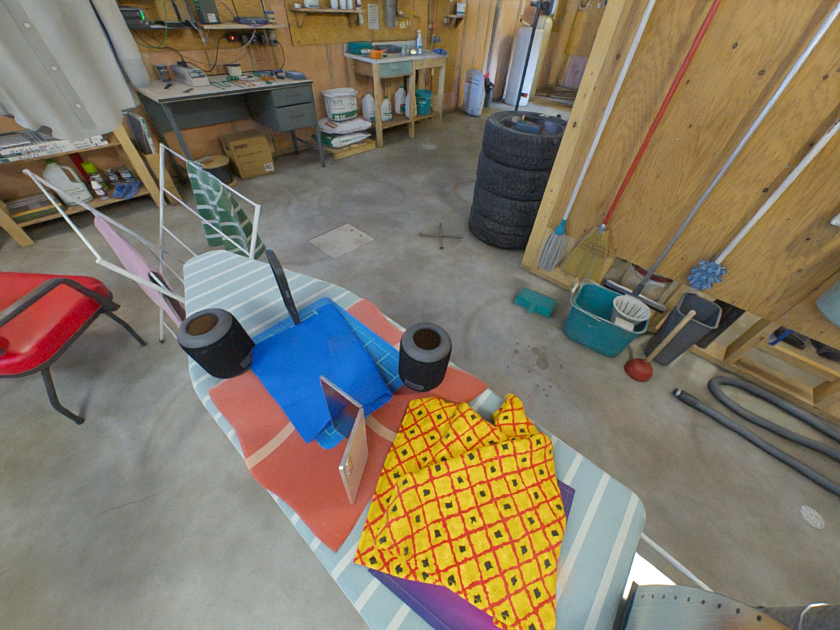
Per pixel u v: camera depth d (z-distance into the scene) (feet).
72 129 3.418
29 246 7.110
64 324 4.139
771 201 4.223
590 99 5.130
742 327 6.761
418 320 6.297
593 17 21.244
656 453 4.723
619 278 7.695
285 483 1.526
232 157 9.646
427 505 1.409
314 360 2.011
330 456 1.627
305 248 7.724
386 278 7.133
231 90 7.994
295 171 10.730
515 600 1.249
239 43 9.094
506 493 1.436
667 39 4.215
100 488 3.954
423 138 13.922
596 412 5.132
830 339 4.719
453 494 1.427
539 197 7.201
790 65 3.698
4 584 3.302
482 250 8.155
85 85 3.327
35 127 3.221
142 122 7.453
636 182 5.267
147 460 4.211
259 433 1.684
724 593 3.630
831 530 4.154
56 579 3.353
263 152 10.016
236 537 3.700
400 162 11.865
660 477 4.484
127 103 3.681
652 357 5.374
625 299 5.715
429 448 1.666
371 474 1.579
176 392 4.907
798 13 3.490
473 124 15.884
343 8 10.304
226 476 4.139
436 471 1.458
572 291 5.812
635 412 5.178
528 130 6.746
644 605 1.172
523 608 1.244
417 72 13.196
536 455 1.541
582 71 23.185
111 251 7.172
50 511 3.759
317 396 1.839
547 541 1.358
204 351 1.649
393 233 8.443
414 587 1.290
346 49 11.358
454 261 7.746
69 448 4.252
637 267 6.760
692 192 4.868
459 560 1.292
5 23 2.850
